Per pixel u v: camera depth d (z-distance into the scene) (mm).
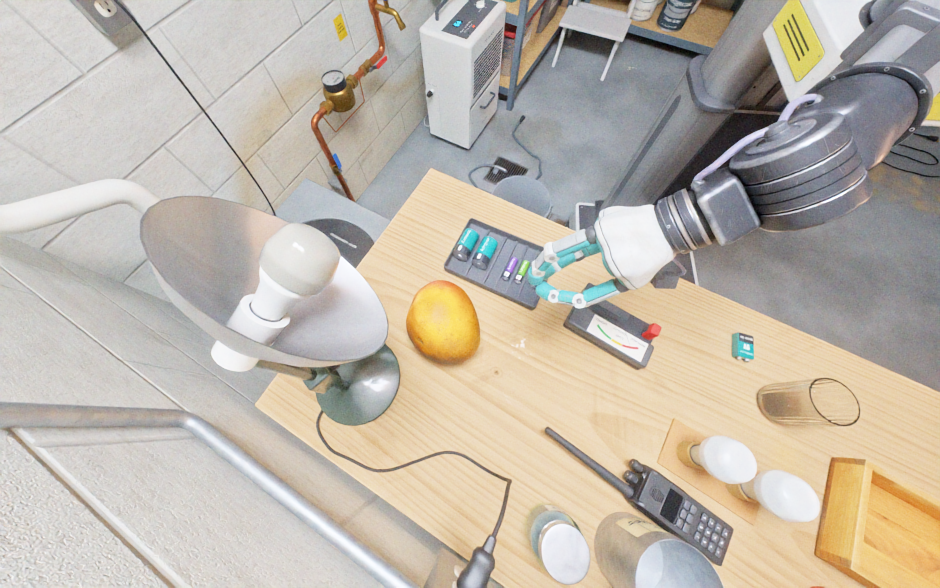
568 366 588
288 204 1359
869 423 540
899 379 565
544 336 610
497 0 1491
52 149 735
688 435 536
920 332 1462
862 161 241
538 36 2126
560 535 411
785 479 420
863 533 442
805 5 557
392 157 1940
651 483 476
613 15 2082
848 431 536
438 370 591
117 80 777
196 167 1016
